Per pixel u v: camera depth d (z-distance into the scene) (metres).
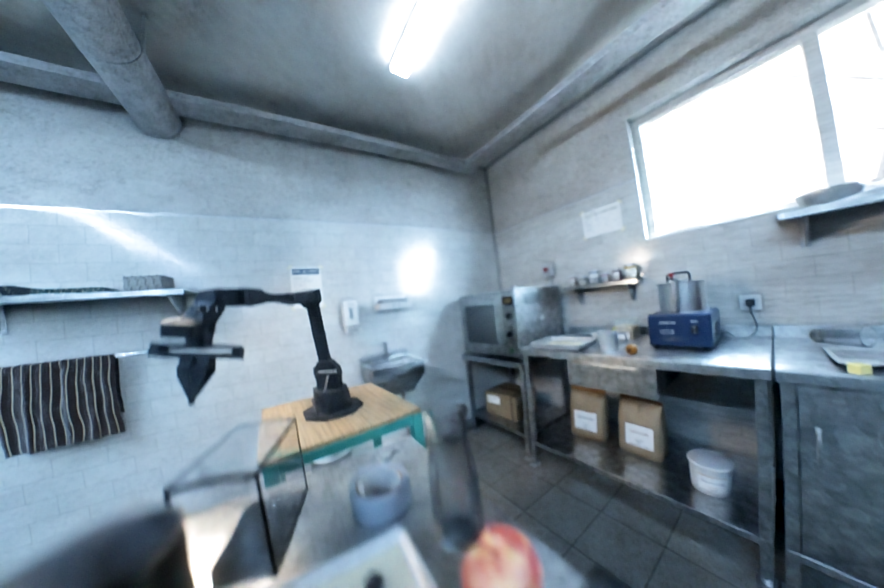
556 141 2.072
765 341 1.086
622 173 1.682
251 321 1.554
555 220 2.171
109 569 0.176
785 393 0.763
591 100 1.786
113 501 1.131
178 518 0.193
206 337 0.445
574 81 1.469
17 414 0.939
